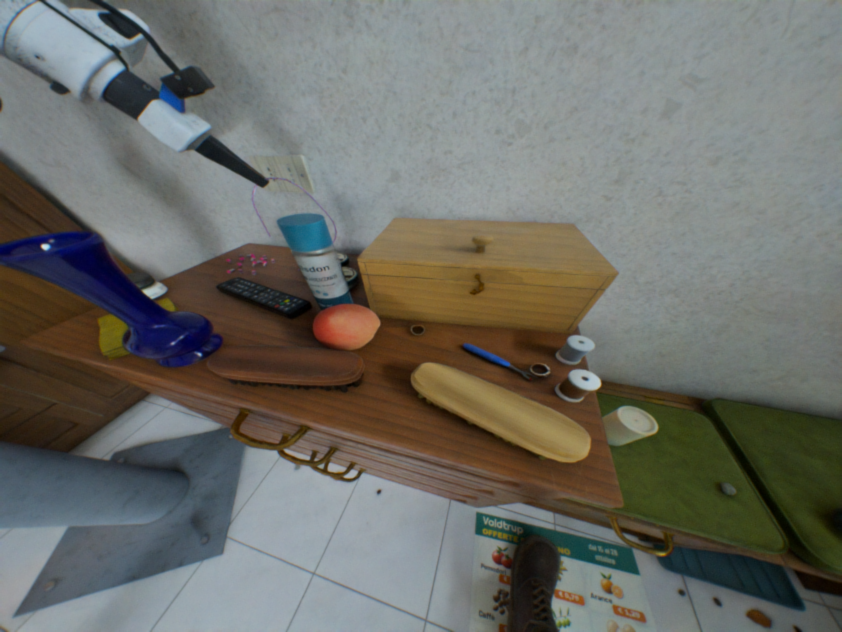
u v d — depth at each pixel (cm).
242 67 38.1
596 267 28.3
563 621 60.9
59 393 85.1
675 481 50.5
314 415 26.7
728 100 28.7
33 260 19.6
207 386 29.9
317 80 37.0
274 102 40.6
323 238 29.5
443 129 37.7
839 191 32.2
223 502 80.3
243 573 68.2
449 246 33.7
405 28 30.7
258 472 88.1
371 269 32.2
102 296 24.4
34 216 72.2
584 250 32.1
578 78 30.3
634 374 70.7
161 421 103.9
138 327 28.1
